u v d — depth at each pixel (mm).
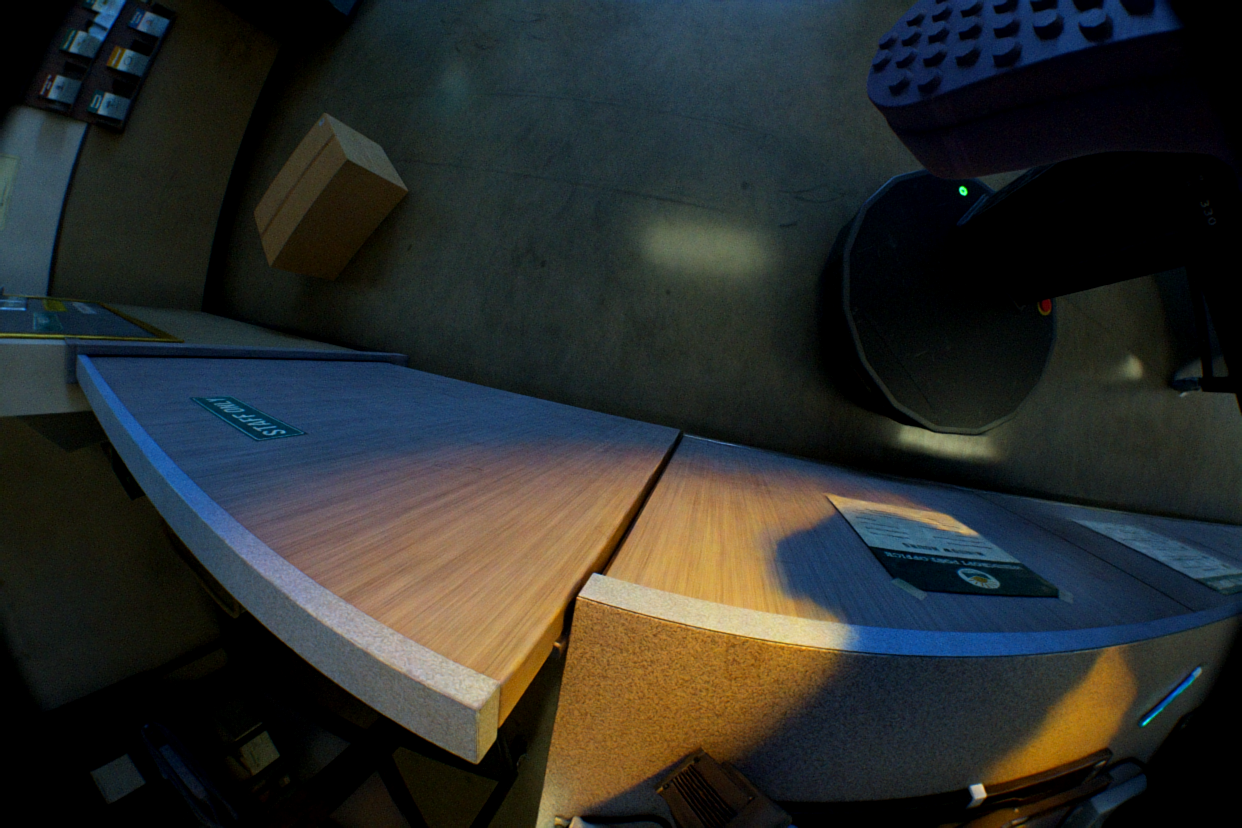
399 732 670
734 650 202
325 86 1431
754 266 1050
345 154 996
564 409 962
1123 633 140
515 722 1255
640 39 1097
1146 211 243
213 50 1056
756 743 199
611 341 1139
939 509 603
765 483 642
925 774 169
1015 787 135
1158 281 673
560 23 1156
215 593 818
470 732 128
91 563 867
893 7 892
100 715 555
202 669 1446
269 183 1512
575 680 224
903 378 745
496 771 1068
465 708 127
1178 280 630
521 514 338
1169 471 663
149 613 1169
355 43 1394
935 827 143
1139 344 722
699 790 167
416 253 1282
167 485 186
